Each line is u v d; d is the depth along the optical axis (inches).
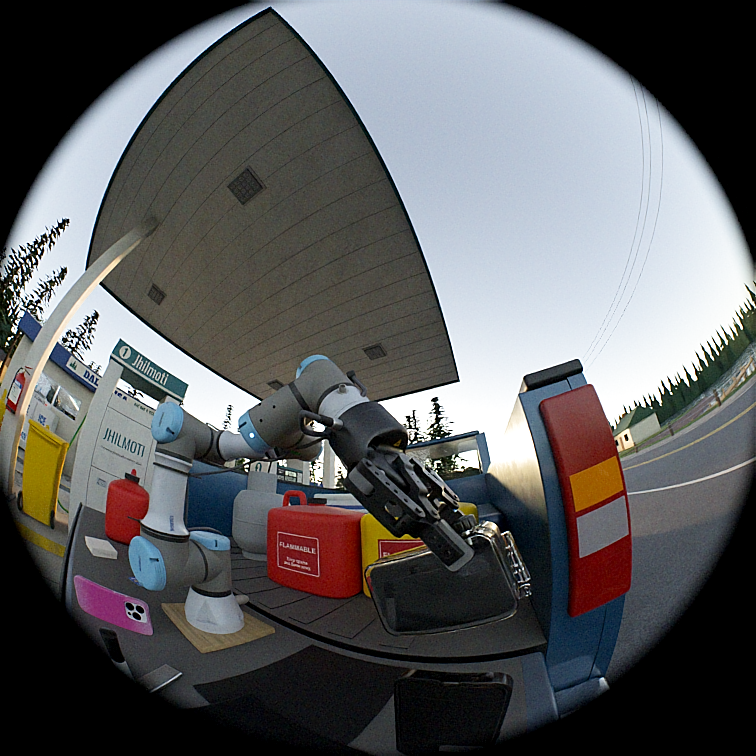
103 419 40.39
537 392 13.18
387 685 3.45
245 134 49.28
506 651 4.43
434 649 6.83
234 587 14.27
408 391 258.71
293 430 10.66
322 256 116.61
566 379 12.46
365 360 204.65
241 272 117.29
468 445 108.40
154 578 3.99
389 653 7.00
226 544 10.94
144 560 4.41
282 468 131.55
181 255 95.09
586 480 8.28
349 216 97.24
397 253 117.69
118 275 84.57
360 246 113.04
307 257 116.06
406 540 19.08
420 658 6.15
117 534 9.57
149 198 54.66
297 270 122.78
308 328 166.17
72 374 75.51
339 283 133.74
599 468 8.12
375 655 7.08
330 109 47.70
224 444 13.37
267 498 33.50
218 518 39.88
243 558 26.00
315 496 59.36
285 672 3.67
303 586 17.84
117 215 49.25
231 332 161.20
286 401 10.32
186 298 124.09
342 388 9.57
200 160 51.92
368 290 140.01
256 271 118.82
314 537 21.29
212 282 118.62
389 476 6.45
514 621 7.51
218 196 73.06
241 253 106.19
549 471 10.39
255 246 104.39
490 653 4.81
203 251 98.08
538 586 8.52
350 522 22.82
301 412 7.00
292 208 89.49
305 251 112.55
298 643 7.28
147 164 36.57
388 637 9.04
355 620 11.97
